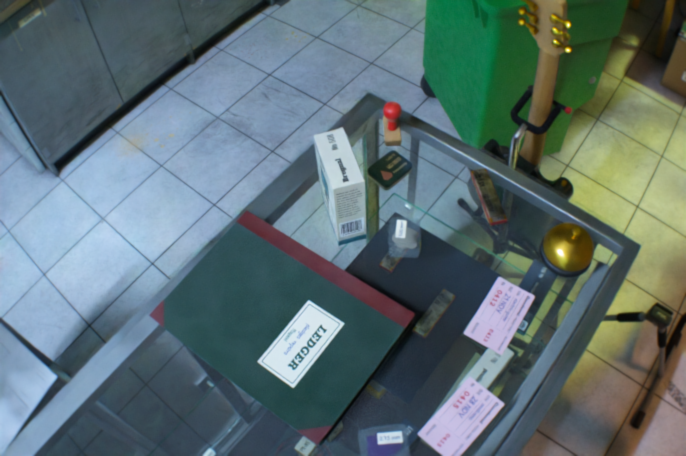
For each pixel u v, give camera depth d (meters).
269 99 2.325
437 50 1.923
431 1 1.831
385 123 0.973
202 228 1.991
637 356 1.621
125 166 2.178
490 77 1.613
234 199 2.053
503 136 1.857
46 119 1.966
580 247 0.785
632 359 1.618
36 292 1.881
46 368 0.975
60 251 1.973
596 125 2.154
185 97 2.371
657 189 1.966
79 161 2.213
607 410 1.538
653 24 2.525
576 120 2.173
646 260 1.806
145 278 1.892
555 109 1.189
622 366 1.610
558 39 0.959
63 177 2.172
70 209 2.078
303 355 0.746
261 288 0.805
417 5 2.632
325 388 0.719
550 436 1.516
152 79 2.311
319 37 2.530
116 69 2.125
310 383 0.724
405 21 2.564
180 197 2.073
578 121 2.170
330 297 0.791
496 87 1.651
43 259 1.958
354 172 0.762
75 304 1.848
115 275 1.904
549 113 1.196
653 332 1.659
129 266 1.922
